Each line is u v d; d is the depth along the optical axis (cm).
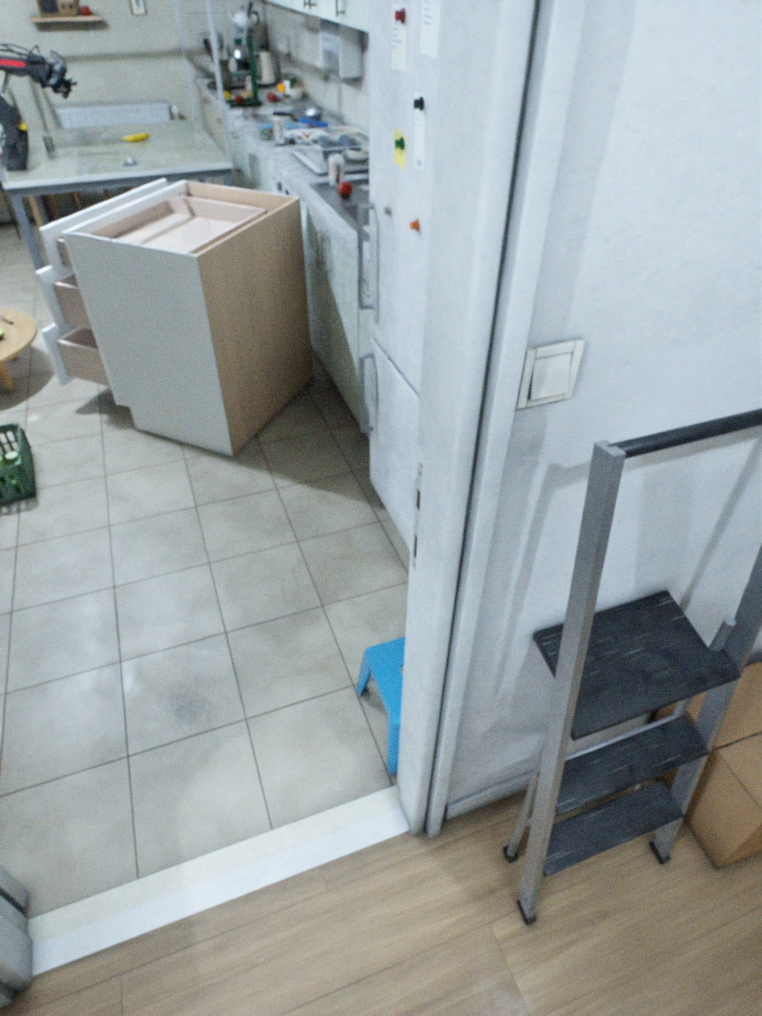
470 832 163.0
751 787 141.4
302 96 437.0
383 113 161.0
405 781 154.5
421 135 144.0
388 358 202.1
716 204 72.8
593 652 118.2
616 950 144.1
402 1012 135.6
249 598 220.5
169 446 286.3
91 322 264.0
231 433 274.7
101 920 148.0
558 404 84.4
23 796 169.3
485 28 53.7
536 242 63.6
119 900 151.1
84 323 272.6
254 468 274.7
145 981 139.4
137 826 163.7
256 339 272.6
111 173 330.1
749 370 93.7
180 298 237.2
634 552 115.1
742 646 116.2
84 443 287.7
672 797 146.1
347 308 255.1
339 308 266.0
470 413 77.5
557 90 54.9
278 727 184.5
